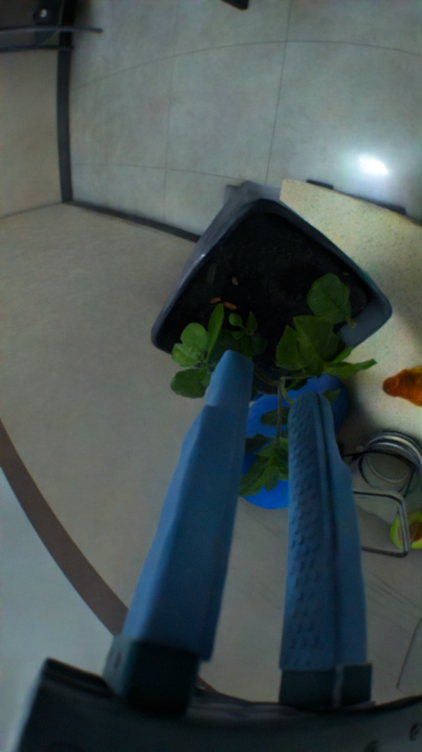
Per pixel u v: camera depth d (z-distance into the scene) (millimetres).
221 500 63
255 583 338
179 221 1401
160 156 1256
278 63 670
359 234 266
